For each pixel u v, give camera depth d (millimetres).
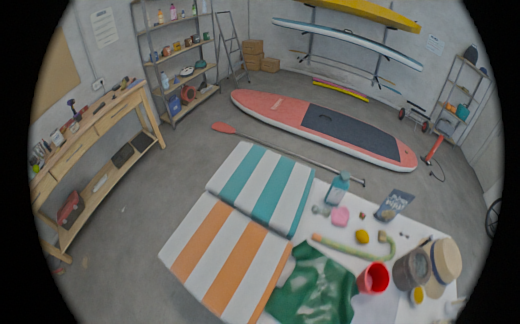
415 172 1704
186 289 951
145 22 1189
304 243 499
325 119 2148
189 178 1662
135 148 1708
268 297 394
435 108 2267
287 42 3391
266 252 471
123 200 1399
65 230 813
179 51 1850
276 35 3398
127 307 722
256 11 3196
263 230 536
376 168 1768
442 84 1915
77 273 710
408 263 362
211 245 477
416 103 2531
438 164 1796
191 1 1907
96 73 1104
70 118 932
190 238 486
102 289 733
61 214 768
